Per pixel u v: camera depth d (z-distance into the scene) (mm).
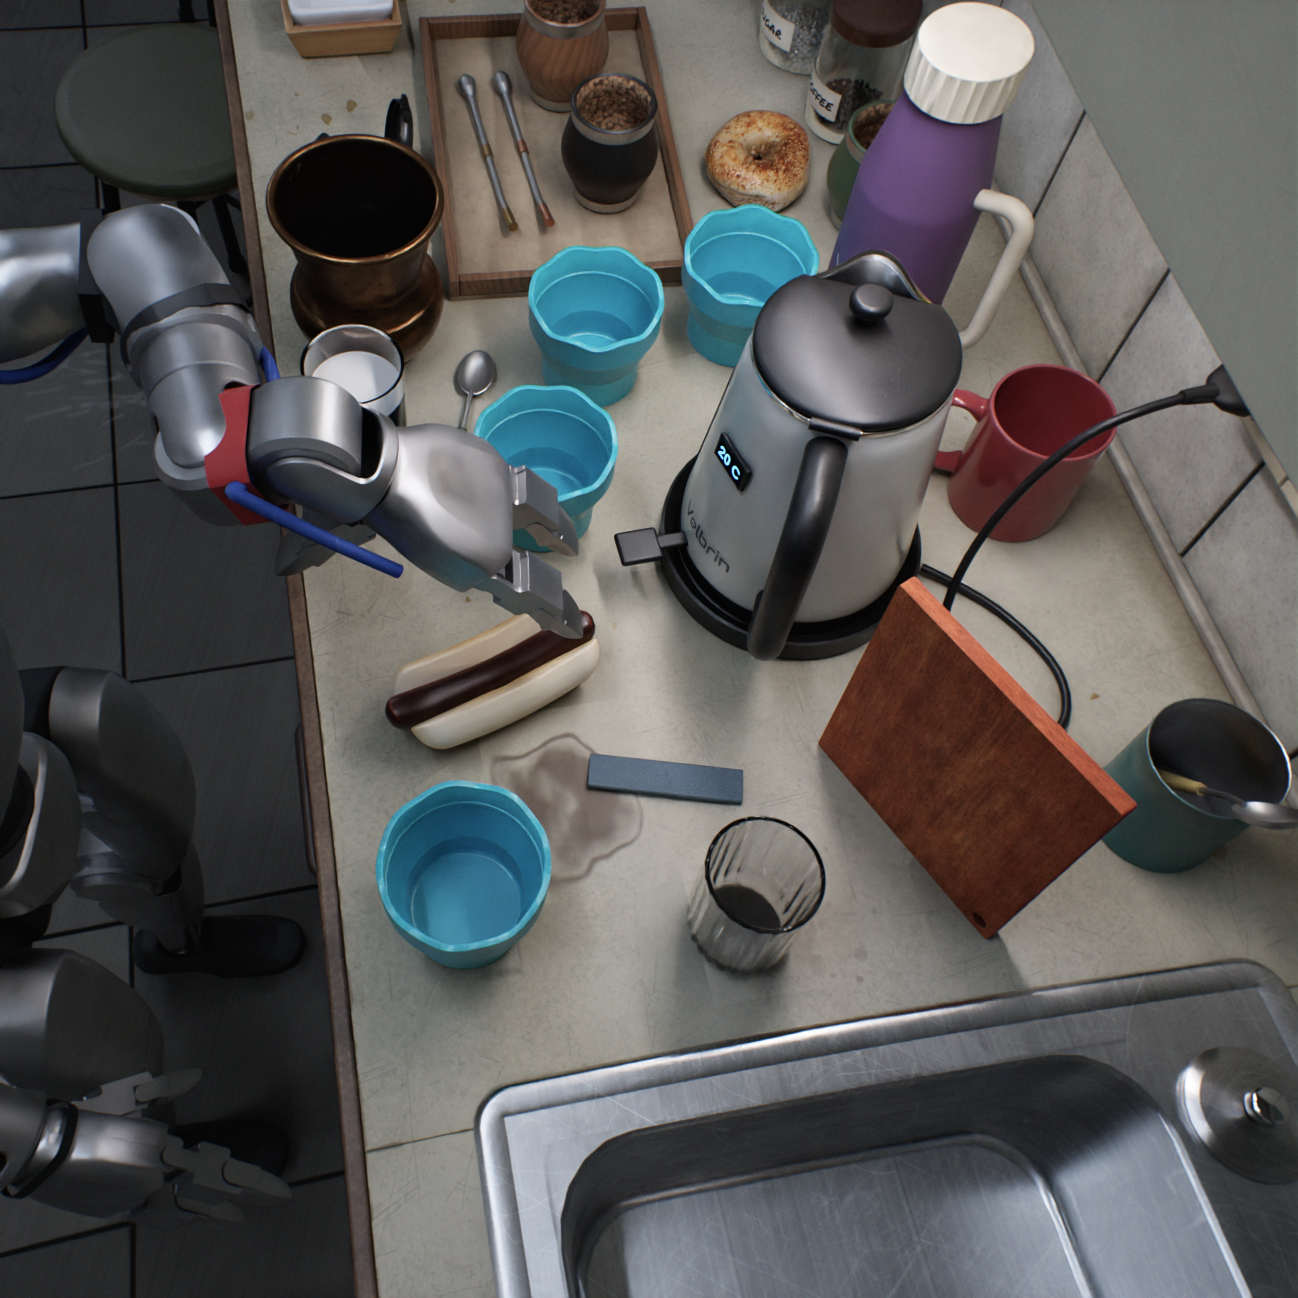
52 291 752
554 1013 795
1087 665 924
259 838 1781
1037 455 889
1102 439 920
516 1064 780
